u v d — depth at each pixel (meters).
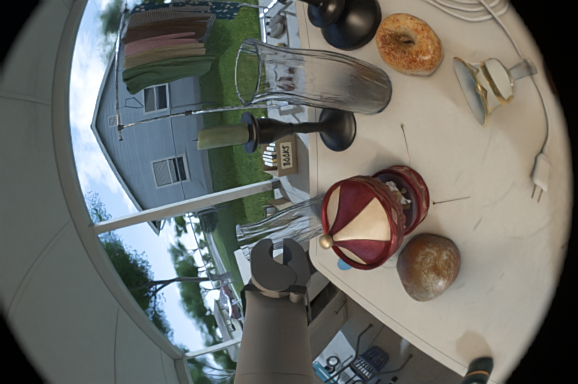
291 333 0.121
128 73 0.833
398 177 0.199
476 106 0.099
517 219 0.070
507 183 0.084
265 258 0.209
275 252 1.028
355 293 0.360
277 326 0.126
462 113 0.124
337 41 0.230
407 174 0.196
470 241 0.137
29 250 0.356
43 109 0.561
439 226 0.182
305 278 0.174
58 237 0.773
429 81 0.150
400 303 0.248
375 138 0.256
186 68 1.145
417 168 0.203
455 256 0.142
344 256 0.208
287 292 0.163
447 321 0.152
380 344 1.089
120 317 1.334
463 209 0.147
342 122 0.290
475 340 0.086
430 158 0.182
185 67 1.130
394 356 0.925
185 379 1.710
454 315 0.142
